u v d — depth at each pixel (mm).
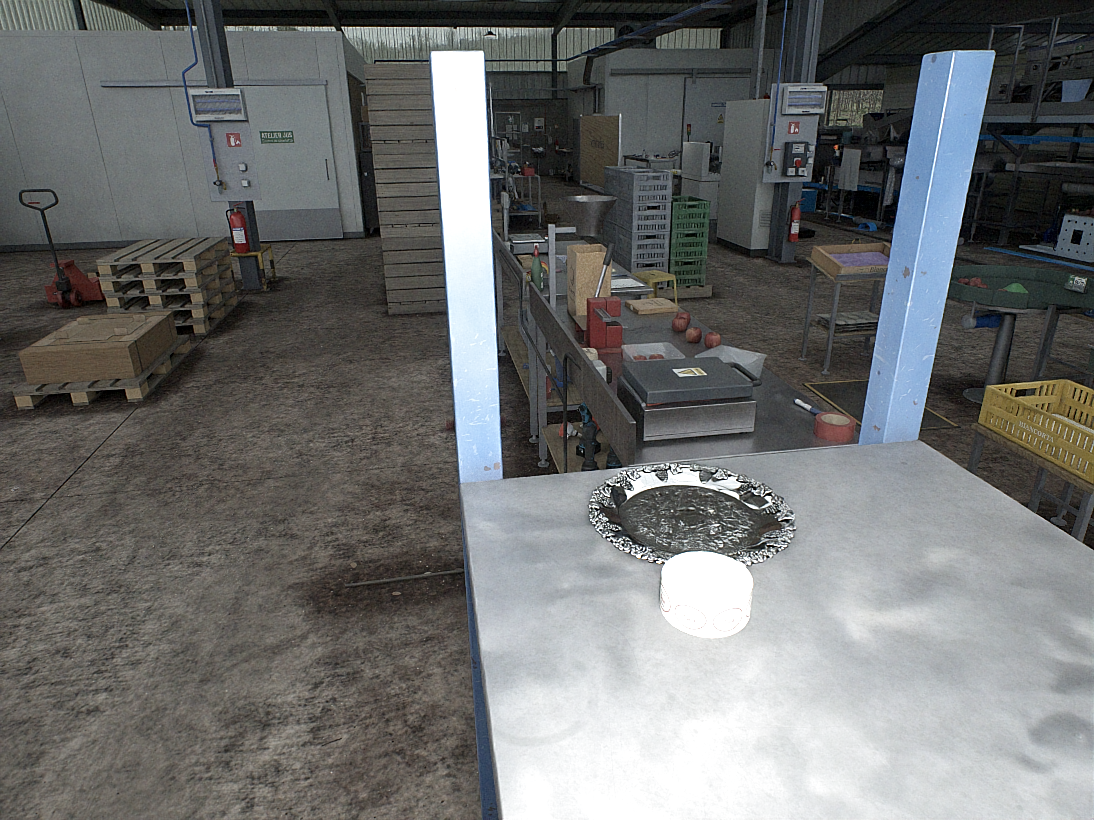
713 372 2207
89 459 4130
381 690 2421
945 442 4180
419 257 6956
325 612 2811
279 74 10820
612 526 552
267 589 2955
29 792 2070
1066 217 9354
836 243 10686
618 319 3168
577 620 461
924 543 538
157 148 10903
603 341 2942
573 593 487
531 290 3566
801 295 7637
